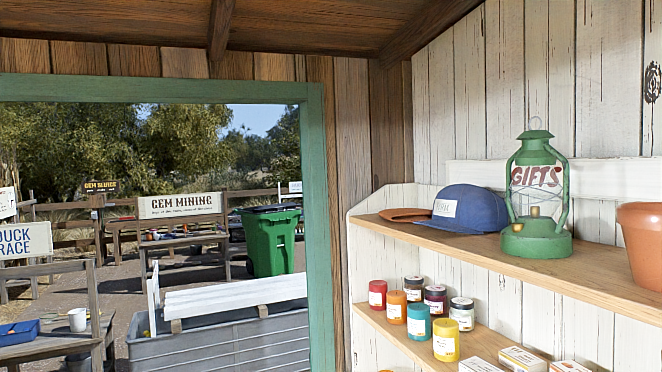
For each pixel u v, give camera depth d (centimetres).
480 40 115.6
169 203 575.9
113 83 114.5
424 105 143.8
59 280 658.0
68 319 322.9
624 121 79.9
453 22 129.6
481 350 104.7
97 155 1141.1
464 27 121.5
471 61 119.7
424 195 145.3
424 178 146.9
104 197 746.4
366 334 145.2
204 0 103.4
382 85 146.4
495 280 114.6
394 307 122.4
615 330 83.1
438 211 104.0
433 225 97.1
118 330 446.4
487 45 113.2
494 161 109.5
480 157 118.8
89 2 99.5
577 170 86.7
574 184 87.6
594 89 85.2
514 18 103.7
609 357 84.7
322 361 143.5
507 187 84.8
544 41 95.8
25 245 270.8
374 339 146.5
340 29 127.0
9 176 682.9
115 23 110.6
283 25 120.8
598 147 85.2
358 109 143.4
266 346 329.7
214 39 109.0
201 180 2947.5
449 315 118.5
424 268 148.5
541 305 100.2
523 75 102.4
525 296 104.7
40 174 1326.8
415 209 128.1
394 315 122.6
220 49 115.6
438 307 126.5
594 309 87.1
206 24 115.9
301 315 339.9
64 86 110.3
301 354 341.9
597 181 82.7
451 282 133.8
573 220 90.4
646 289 56.2
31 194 730.8
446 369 96.2
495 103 111.8
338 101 140.5
